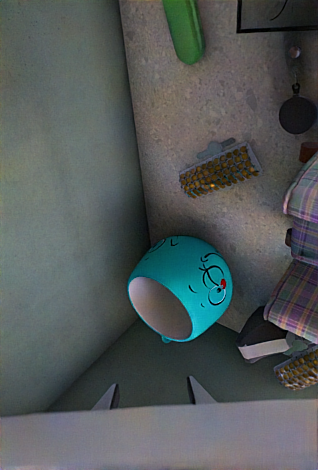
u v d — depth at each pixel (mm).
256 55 278
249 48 279
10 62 269
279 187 331
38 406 421
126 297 514
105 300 473
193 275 360
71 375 459
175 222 453
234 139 333
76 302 425
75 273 408
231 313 481
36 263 355
